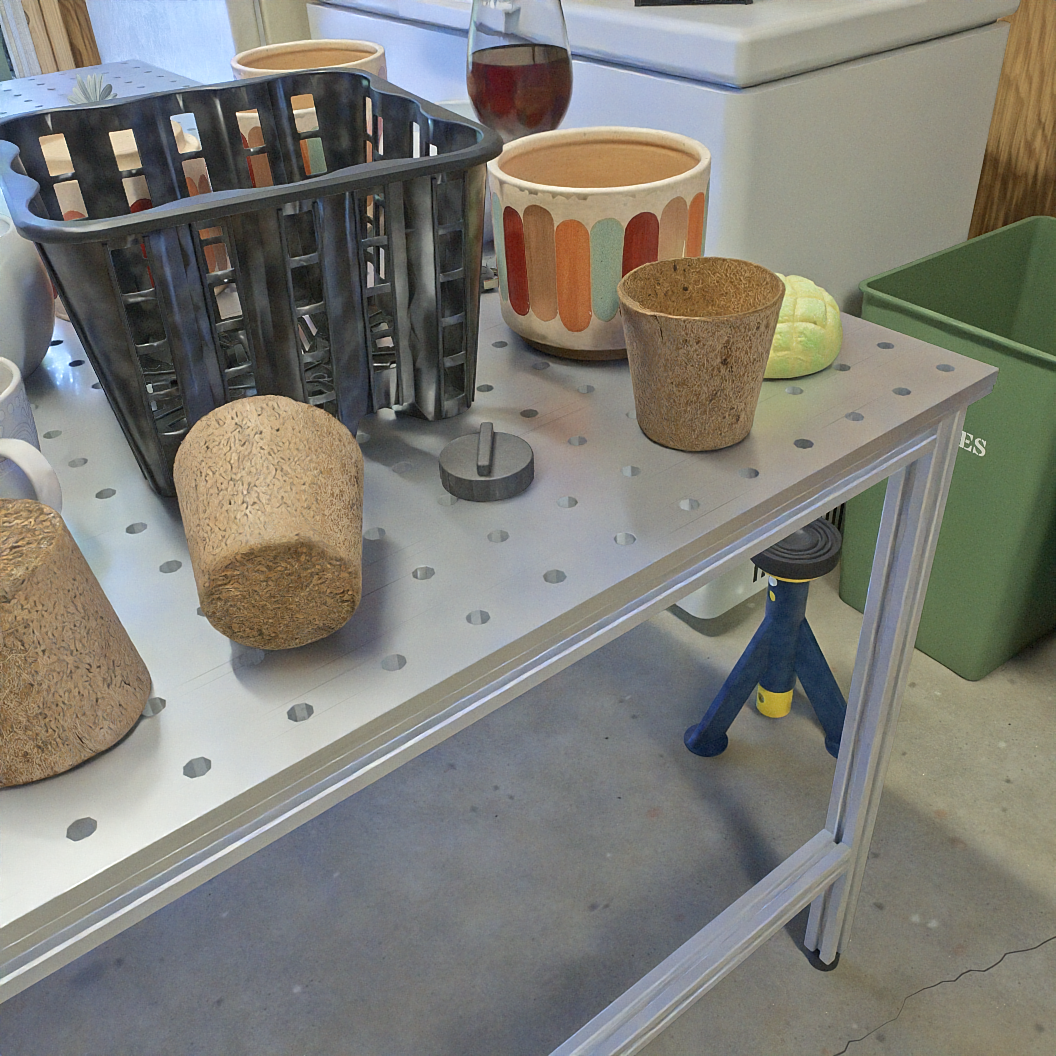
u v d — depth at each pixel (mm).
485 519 611
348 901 1241
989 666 1486
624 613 600
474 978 1154
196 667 517
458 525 608
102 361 581
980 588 1404
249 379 768
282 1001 1141
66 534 453
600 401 723
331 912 1229
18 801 451
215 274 578
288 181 808
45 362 811
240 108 769
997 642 1457
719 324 599
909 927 1182
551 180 824
